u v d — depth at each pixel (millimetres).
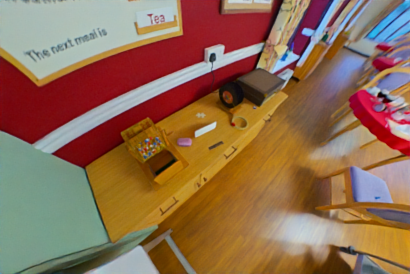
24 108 301
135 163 626
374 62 2183
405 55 2168
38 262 200
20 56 230
